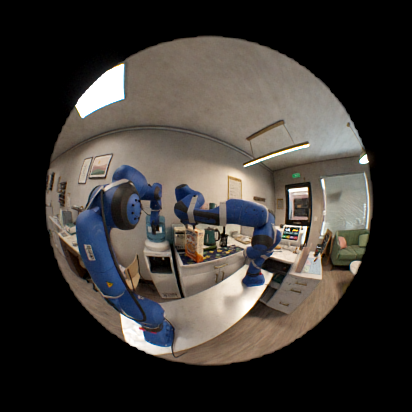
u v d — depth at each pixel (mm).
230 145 1636
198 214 367
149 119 743
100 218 69
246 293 356
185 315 156
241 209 339
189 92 431
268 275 500
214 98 557
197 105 687
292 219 1805
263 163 2194
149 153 952
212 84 312
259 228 334
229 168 1565
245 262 951
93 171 383
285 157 1522
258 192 1960
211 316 167
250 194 1800
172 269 717
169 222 1076
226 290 435
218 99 570
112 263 58
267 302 341
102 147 420
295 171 1698
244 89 314
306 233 1231
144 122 761
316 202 1036
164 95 381
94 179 428
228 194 1498
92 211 51
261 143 1372
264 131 989
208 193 1349
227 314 175
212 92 450
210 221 362
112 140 535
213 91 432
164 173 1067
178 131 1143
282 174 2178
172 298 615
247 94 385
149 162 962
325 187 703
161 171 1048
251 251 506
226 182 1513
